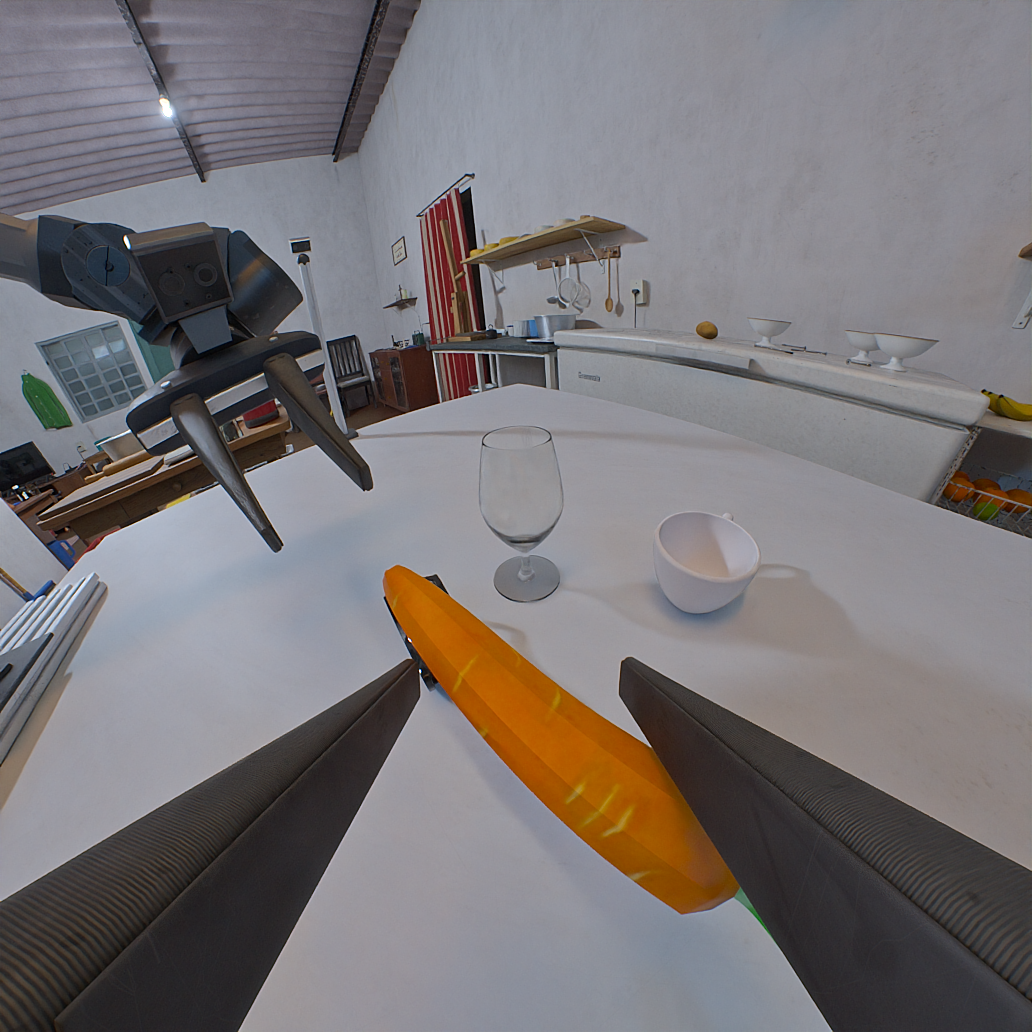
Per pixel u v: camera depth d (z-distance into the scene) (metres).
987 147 0.326
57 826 0.106
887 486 0.457
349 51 1.485
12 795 0.113
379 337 4.397
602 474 0.456
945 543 0.242
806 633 0.201
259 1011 0.066
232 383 0.156
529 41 0.986
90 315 2.142
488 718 0.076
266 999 0.069
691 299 1.178
